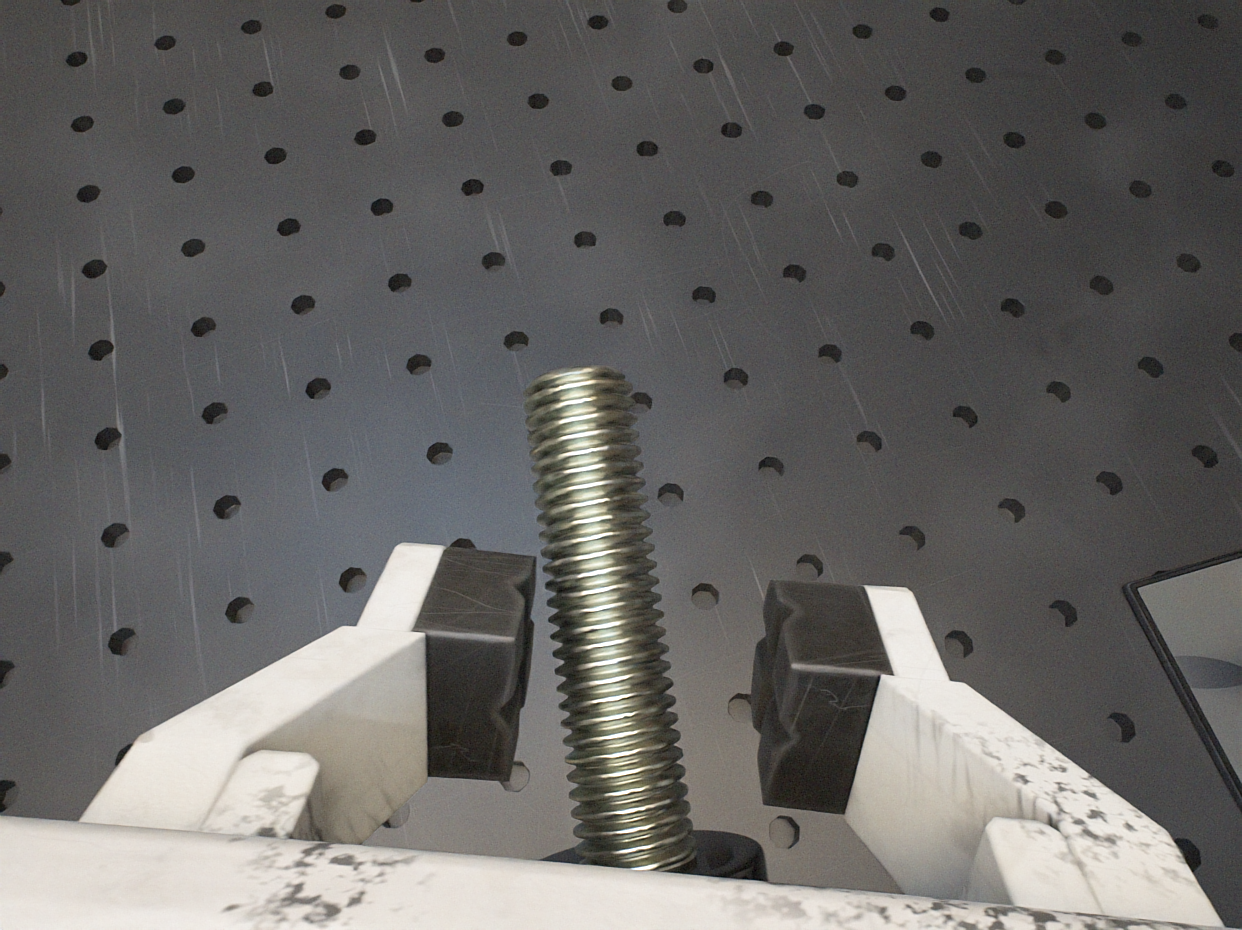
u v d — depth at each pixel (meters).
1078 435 0.463
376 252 0.506
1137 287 0.499
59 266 0.501
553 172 0.540
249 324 0.487
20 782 0.394
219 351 0.480
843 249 0.509
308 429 0.462
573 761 0.093
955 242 0.511
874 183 0.527
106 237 0.509
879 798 0.088
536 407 0.100
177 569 0.432
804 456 0.458
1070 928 0.054
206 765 0.068
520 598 0.092
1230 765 0.394
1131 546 0.439
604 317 0.498
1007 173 0.531
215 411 0.474
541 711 0.407
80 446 0.458
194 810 0.064
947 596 0.429
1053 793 0.073
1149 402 0.471
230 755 0.069
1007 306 0.503
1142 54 0.568
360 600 0.427
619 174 0.529
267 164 0.531
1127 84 0.558
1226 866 0.383
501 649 0.087
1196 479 0.454
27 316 0.488
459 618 0.088
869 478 0.453
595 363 0.479
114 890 0.050
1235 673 0.409
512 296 0.495
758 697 0.102
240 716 0.073
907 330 0.488
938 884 0.083
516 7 0.583
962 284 0.500
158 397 0.469
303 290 0.496
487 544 0.438
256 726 0.072
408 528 0.441
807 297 0.496
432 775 0.094
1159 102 0.553
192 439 0.460
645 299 0.495
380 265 0.503
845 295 0.496
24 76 0.556
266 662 0.415
